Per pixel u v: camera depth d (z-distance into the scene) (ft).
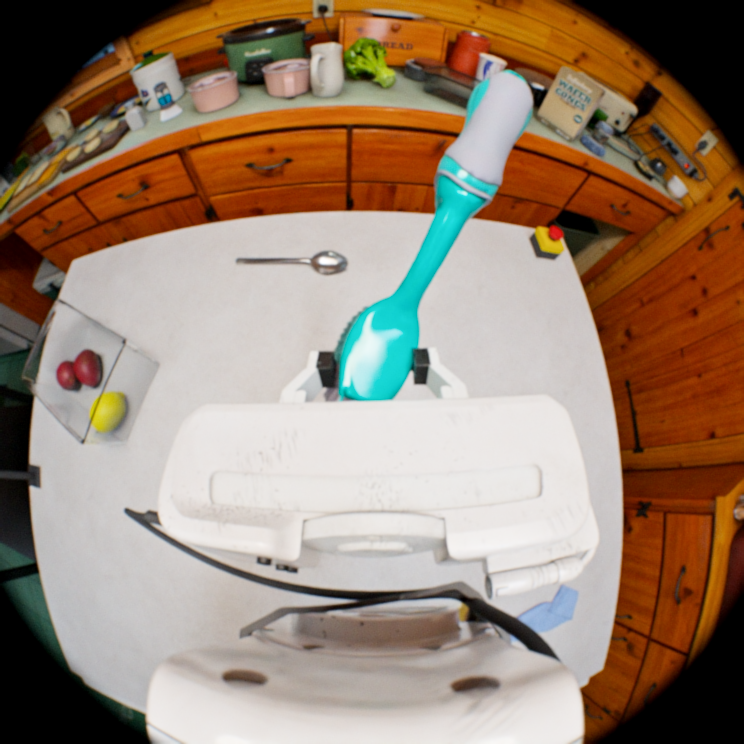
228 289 1.864
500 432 0.395
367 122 1.811
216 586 1.358
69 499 1.342
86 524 1.320
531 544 0.290
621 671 1.481
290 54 1.562
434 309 1.935
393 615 0.227
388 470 0.367
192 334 1.759
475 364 1.855
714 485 1.503
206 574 1.372
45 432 1.435
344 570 1.468
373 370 0.556
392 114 1.742
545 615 1.416
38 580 2.459
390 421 0.417
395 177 2.467
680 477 2.227
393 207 2.881
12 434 2.577
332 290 1.914
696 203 1.873
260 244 1.980
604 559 1.546
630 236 3.047
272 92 1.652
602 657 1.283
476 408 0.425
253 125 1.683
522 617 1.389
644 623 1.531
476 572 1.507
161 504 0.308
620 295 3.719
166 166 1.844
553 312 2.032
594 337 2.017
